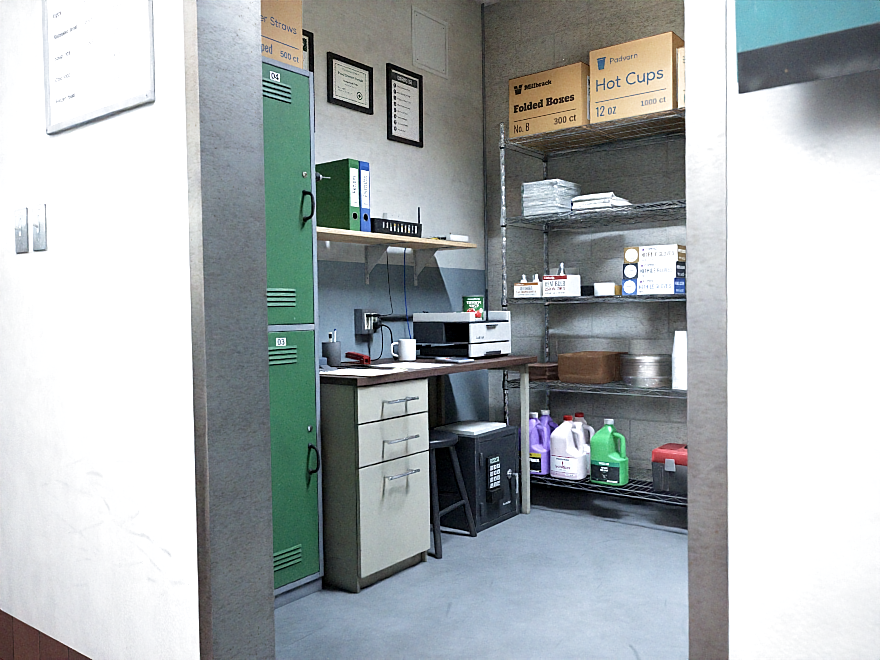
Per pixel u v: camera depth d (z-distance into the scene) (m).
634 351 3.685
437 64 3.818
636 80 3.188
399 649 2.109
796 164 0.788
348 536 2.547
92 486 1.726
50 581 1.872
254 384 1.532
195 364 1.457
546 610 2.364
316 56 3.145
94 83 1.647
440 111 3.847
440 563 2.817
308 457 2.506
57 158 1.775
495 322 3.528
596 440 3.339
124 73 1.571
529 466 3.478
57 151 1.774
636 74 3.187
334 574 2.596
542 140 3.559
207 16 1.436
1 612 2.056
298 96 2.461
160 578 1.564
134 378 1.600
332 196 2.993
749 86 0.740
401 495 2.687
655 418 3.630
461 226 4.003
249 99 1.518
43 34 1.769
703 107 0.843
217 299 1.458
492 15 4.124
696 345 0.857
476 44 4.108
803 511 0.796
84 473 1.747
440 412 3.756
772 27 0.721
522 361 3.344
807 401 0.789
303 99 2.479
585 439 3.579
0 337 2.003
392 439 2.645
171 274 1.501
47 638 1.890
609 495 3.785
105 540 1.698
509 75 4.070
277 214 2.392
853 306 0.760
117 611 1.676
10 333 1.964
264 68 2.347
